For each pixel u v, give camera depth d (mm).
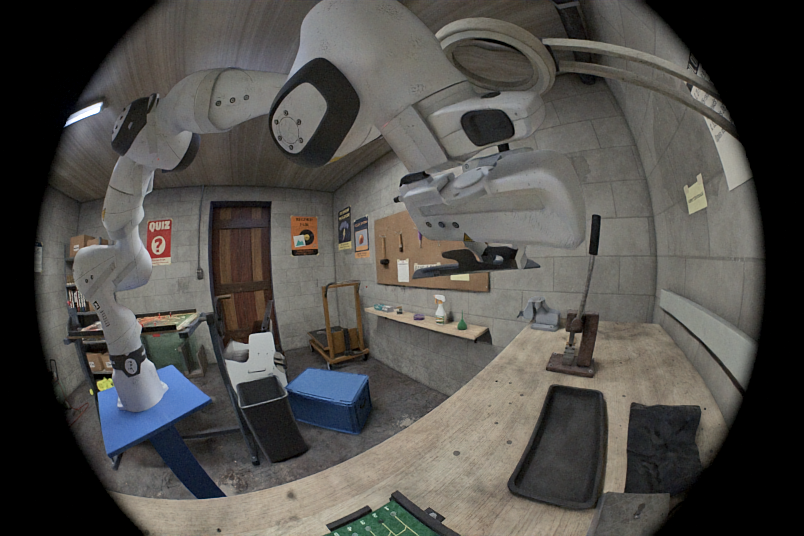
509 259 208
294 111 114
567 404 290
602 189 692
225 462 619
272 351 1591
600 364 380
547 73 134
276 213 2555
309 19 61
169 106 99
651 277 515
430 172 159
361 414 1306
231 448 762
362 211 2465
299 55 90
